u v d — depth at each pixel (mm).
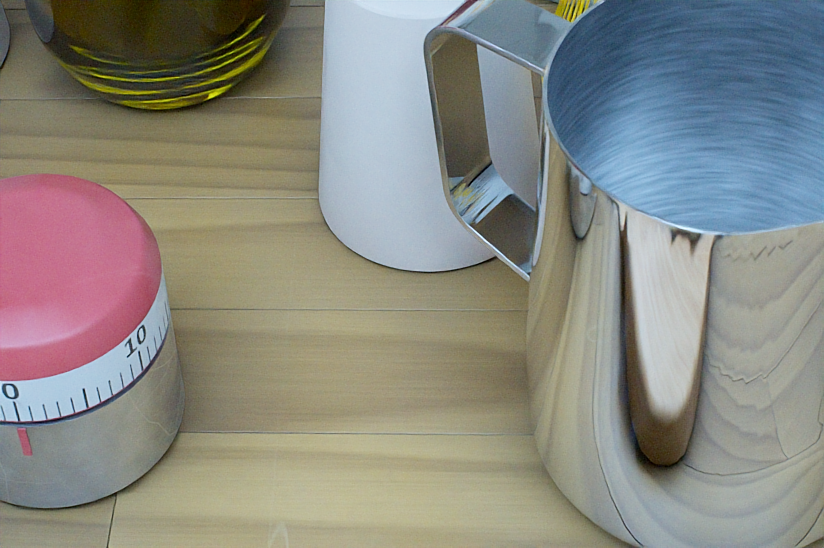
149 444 504
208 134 596
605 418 458
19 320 467
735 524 467
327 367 534
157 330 489
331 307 548
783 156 502
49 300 469
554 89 454
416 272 556
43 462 490
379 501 504
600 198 418
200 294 553
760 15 471
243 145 592
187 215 574
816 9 464
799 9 466
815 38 470
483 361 534
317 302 550
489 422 520
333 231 564
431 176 533
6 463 492
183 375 534
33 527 503
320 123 597
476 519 499
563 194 431
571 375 460
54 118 603
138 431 498
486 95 522
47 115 604
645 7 466
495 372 531
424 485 507
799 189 508
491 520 499
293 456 515
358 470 511
